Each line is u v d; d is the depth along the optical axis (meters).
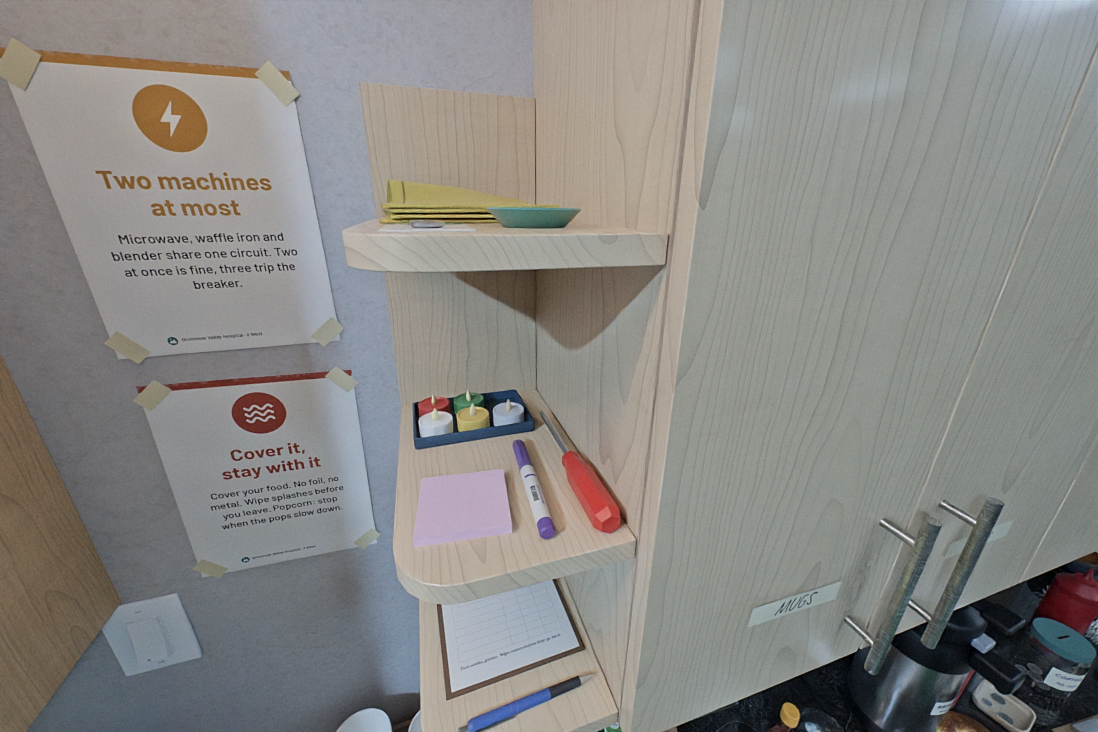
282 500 0.546
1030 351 0.374
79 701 0.553
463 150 0.463
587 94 0.337
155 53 0.372
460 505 0.349
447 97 0.442
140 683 0.572
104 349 0.433
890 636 0.395
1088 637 1.025
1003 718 0.865
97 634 0.530
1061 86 0.275
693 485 0.295
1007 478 0.446
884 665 0.795
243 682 0.623
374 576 0.632
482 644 0.458
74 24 0.351
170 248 0.421
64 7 0.346
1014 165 0.287
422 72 0.437
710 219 0.227
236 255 0.440
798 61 0.212
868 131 0.239
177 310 0.440
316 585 0.606
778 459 0.315
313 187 0.442
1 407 0.403
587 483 0.358
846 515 0.371
